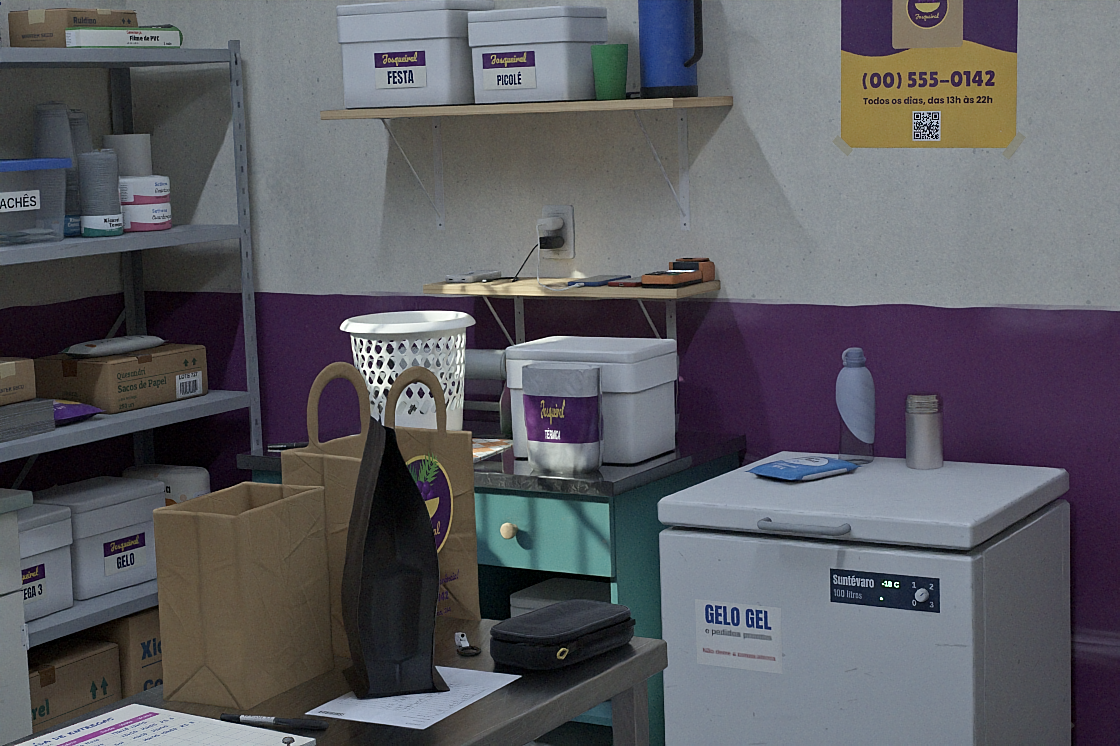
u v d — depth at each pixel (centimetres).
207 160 496.3
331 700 253.5
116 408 462.8
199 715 249.2
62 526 446.1
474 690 255.2
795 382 423.7
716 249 429.1
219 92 491.7
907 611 351.3
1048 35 387.6
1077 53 385.2
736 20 420.0
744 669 369.0
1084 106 385.8
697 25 409.9
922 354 408.6
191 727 241.8
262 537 253.6
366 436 289.1
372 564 252.9
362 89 441.6
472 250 460.4
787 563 361.8
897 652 353.2
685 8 412.7
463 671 264.0
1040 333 395.7
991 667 353.6
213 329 502.2
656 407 404.1
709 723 374.2
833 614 358.5
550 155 446.8
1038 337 396.0
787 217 419.9
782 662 364.9
